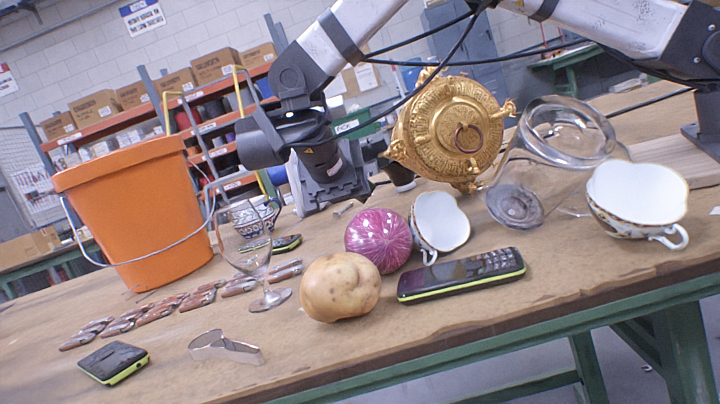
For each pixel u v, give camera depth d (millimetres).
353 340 420
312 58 527
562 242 463
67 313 977
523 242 497
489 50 4785
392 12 523
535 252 463
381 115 560
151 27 5365
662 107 869
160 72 5379
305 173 660
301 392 400
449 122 676
